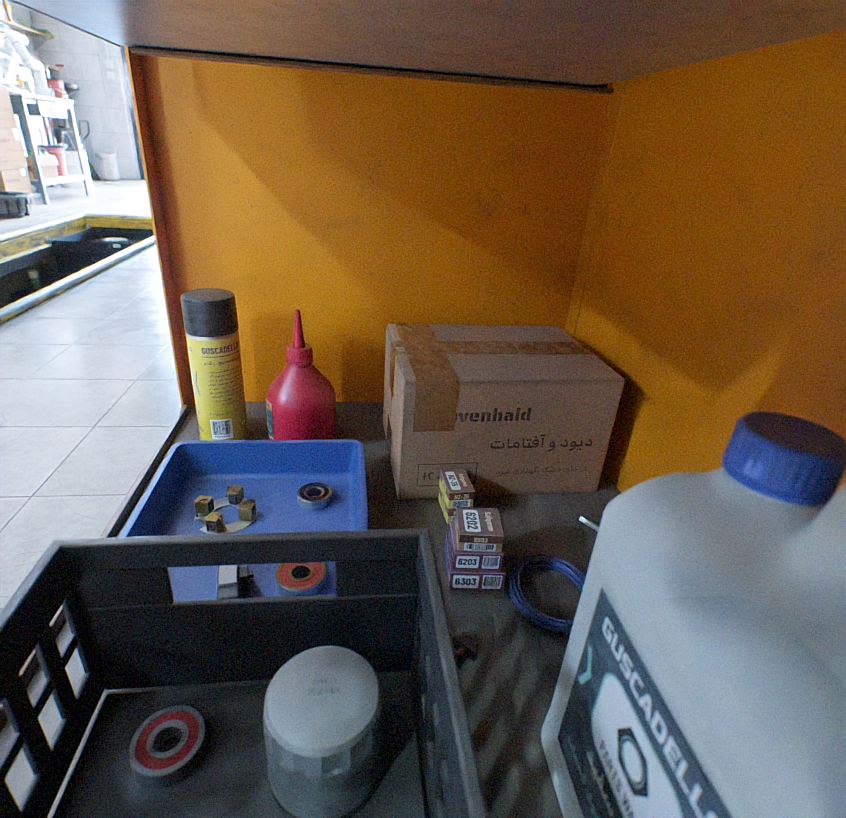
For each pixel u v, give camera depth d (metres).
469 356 0.638
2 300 3.534
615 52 0.411
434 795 0.307
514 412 0.601
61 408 1.340
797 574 0.219
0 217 3.819
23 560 0.869
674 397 0.569
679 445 0.560
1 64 4.563
